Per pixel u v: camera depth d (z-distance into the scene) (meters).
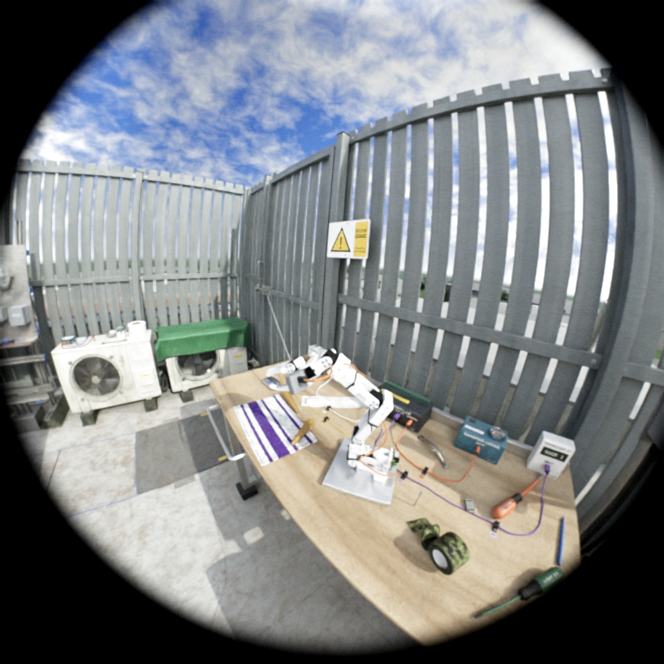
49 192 0.808
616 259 0.385
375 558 0.251
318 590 0.475
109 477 0.672
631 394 0.342
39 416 0.691
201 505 0.757
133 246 1.418
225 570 0.484
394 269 1.013
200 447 1.139
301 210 1.461
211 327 1.767
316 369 0.402
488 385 0.723
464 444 0.521
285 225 1.626
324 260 1.256
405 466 0.484
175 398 1.568
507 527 0.268
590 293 0.456
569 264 0.500
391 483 0.418
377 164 1.017
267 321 1.970
